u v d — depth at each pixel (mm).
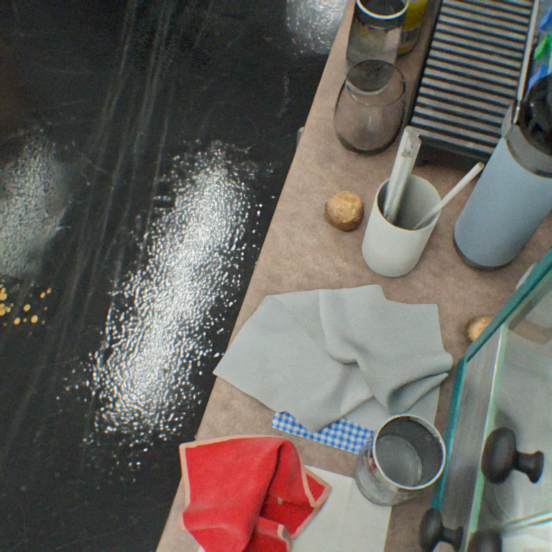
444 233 813
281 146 1786
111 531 1368
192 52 1914
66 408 1471
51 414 1464
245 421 708
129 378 1504
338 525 667
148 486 1408
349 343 712
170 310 1577
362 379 717
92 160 1747
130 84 1857
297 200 826
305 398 701
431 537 514
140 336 1547
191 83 1866
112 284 1600
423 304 771
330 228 810
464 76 886
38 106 1814
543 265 500
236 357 736
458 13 891
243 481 653
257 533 653
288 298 747
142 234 1660
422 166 852
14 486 1398
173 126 1802
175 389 1497
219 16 1976
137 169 1740
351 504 676
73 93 1837
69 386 1492
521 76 852
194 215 1688
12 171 1724
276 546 650
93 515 1380
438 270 791
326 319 729
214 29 1953
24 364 1510
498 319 593
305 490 672
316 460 693
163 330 1555
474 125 814
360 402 709
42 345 1530
